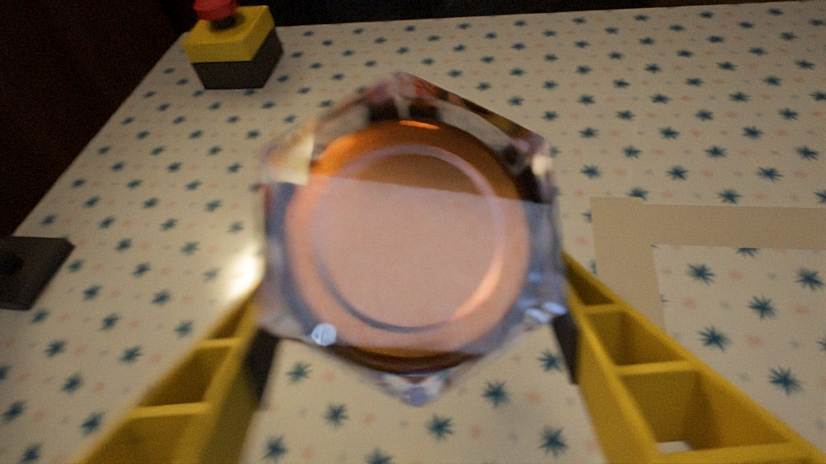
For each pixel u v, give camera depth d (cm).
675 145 38.8
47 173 91.2
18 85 85.2
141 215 42.2
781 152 36.9
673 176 36.9
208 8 47.9
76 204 44.3
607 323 8.4
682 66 45.0
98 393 31.9
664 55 46.4
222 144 47.0
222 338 9.1
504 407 27.8
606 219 35.1
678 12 50.7
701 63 44.9
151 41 113.8
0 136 82.8
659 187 36.4
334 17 168.8
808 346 27.6
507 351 29.9
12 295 36.7
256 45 50.5
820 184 34.6
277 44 54.7
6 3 82.6
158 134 49.5
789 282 30.2
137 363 32.9
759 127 38.8
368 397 29.3
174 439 7.4
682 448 25.3
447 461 26.4
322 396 29.7
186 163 45.9
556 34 51.1
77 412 31.3
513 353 29.8
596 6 150.2
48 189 91.5
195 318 34.6
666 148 38.8
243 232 39.3
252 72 50.8
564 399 27.7
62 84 93.1
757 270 31.0
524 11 155.4
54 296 37.7
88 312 36.3
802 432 25.0
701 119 40.3
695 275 31.4
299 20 148.7
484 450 26.5
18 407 32.1
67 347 34.5
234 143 46.8
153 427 7.3
